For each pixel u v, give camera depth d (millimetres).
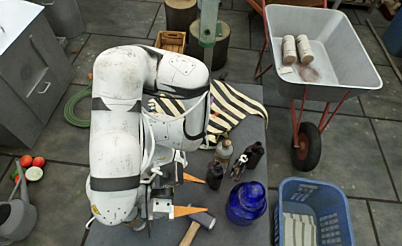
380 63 2371
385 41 2559
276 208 1490
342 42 1648
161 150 645
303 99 1362
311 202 1475
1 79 1347
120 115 362
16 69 1447
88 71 2120
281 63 1689
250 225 714
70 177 1551
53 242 1325
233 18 2708
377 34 2614
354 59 1511
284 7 1728
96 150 348
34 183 1515
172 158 741
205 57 1413
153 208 451
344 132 1857
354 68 1494
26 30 1486
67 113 1809
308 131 1450
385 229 1442
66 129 1761
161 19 2635
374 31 2652
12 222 1217
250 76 2171
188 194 761
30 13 1513
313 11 1735
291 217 1448
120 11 2695
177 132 563
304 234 1393
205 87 412
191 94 413
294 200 1501
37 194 1476
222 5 2861
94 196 363
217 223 713
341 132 1855
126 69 340
